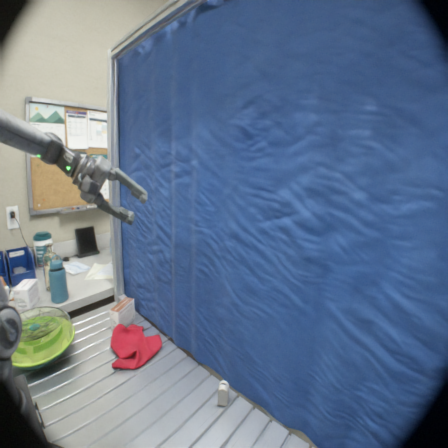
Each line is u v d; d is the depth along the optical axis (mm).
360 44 414
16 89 1196
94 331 935
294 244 542
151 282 998
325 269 509
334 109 464
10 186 1238
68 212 1467
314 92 478
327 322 512
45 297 1047
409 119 376
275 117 554
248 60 580
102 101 1635
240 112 610
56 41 1334
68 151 473
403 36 365
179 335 882
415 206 380
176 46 759
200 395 690
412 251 387
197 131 720
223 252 703
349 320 471
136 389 692
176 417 615
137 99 948
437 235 358
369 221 435
